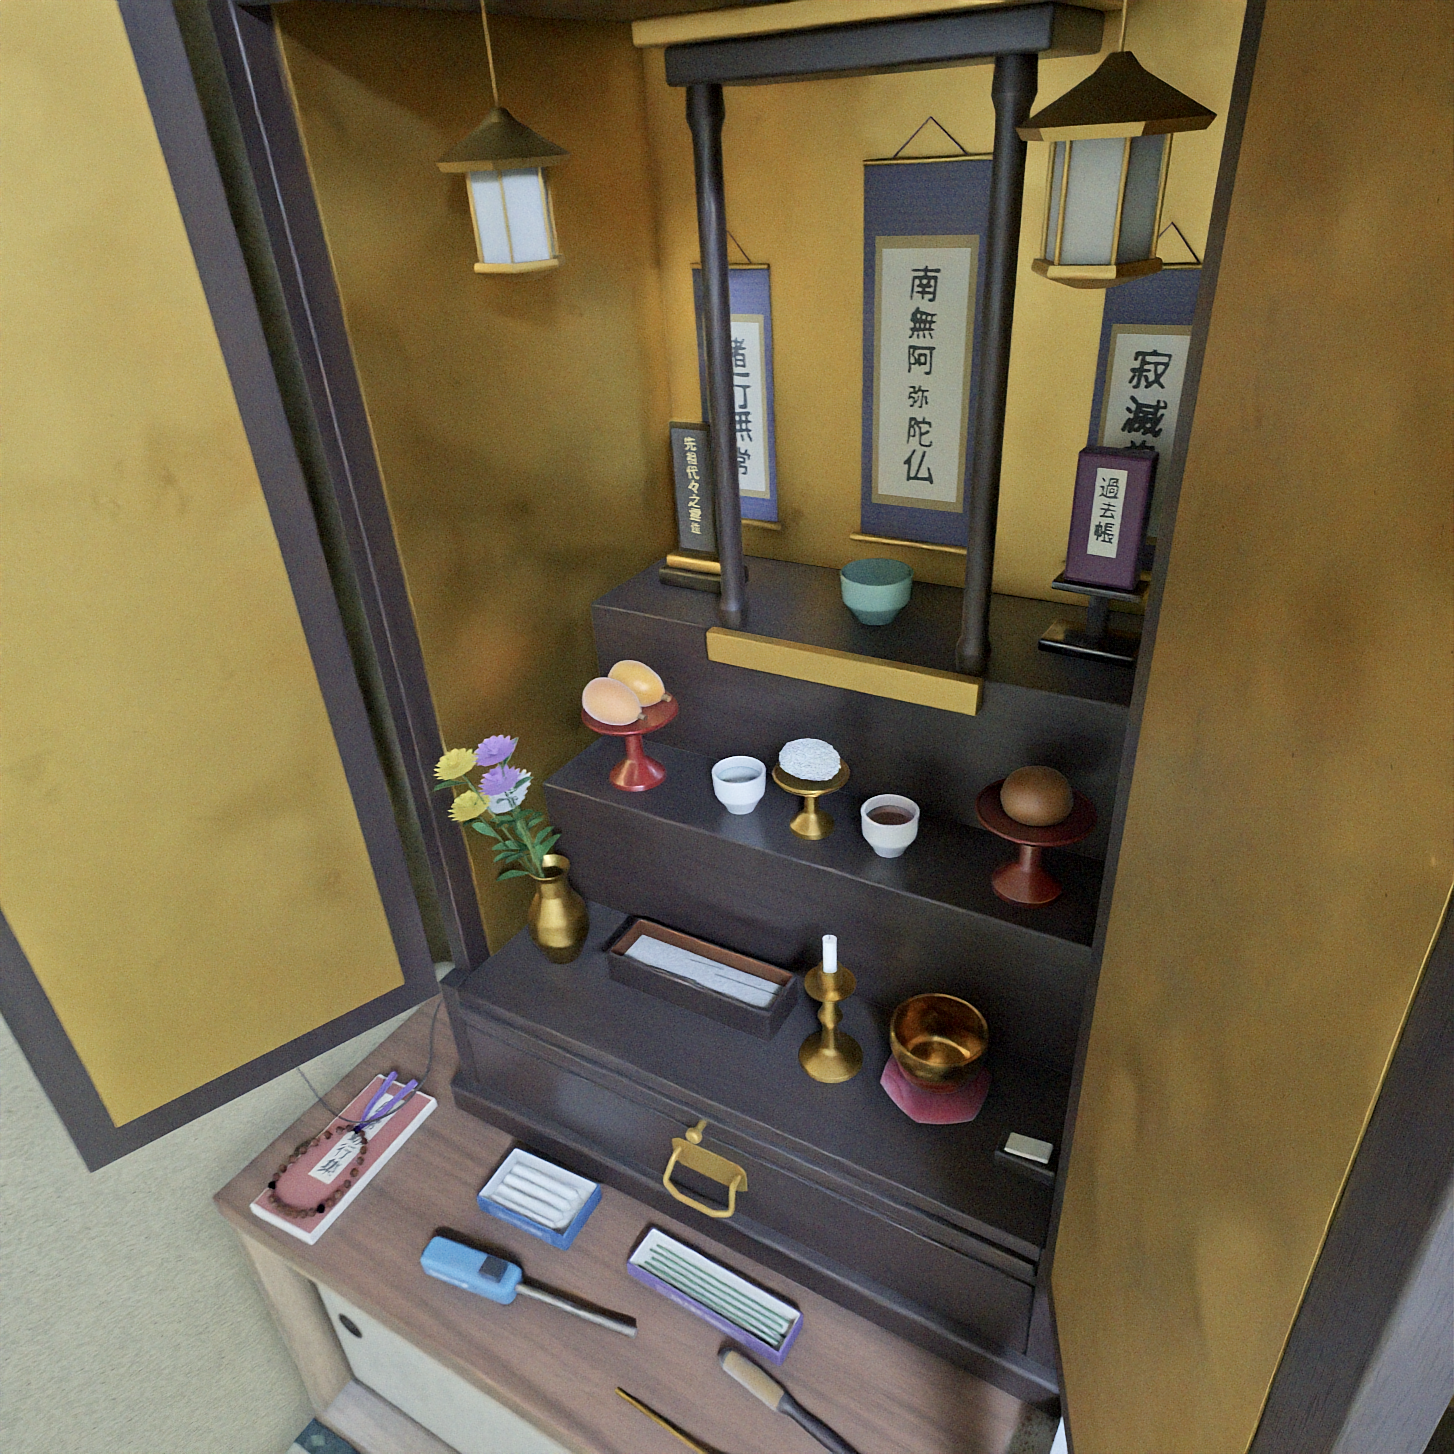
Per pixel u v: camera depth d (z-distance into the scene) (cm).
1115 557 82.3
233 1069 86.8
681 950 98.3
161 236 62.5
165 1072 83.0
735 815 96.0
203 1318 103.4
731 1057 89.0
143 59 59.2
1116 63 51.6
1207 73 73.5
